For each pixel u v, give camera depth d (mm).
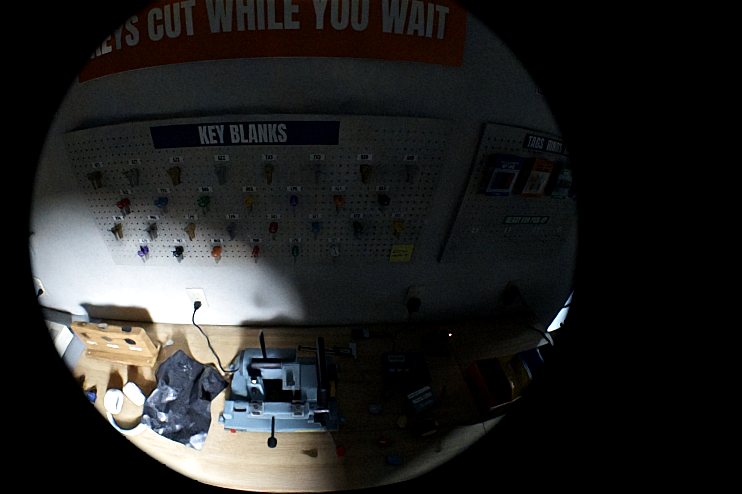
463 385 807
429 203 724
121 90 551
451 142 641
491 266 901
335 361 920
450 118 606
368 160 651
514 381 779
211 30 483
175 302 983
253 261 839
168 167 651
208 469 591
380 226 767
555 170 647
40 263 873
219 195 701
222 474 583
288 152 637
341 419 727
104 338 827
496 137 612
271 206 723
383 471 593
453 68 539
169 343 966
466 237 798
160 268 879
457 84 559
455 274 918
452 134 629
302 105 592
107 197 695
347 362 915
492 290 980
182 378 824
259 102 586
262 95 577
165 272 890
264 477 587
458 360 896
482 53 513
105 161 633
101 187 656
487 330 1005
